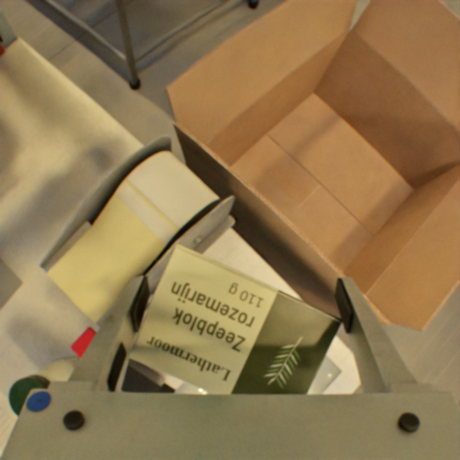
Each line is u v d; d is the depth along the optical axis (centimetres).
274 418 10.6
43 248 49.4
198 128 59.8
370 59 73.0
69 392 11.2
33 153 48.5
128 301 18.4
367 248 96.9
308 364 19.6
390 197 101.0
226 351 19.3
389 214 101.1
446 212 67.9
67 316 50.2
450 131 74.4
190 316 18.9
